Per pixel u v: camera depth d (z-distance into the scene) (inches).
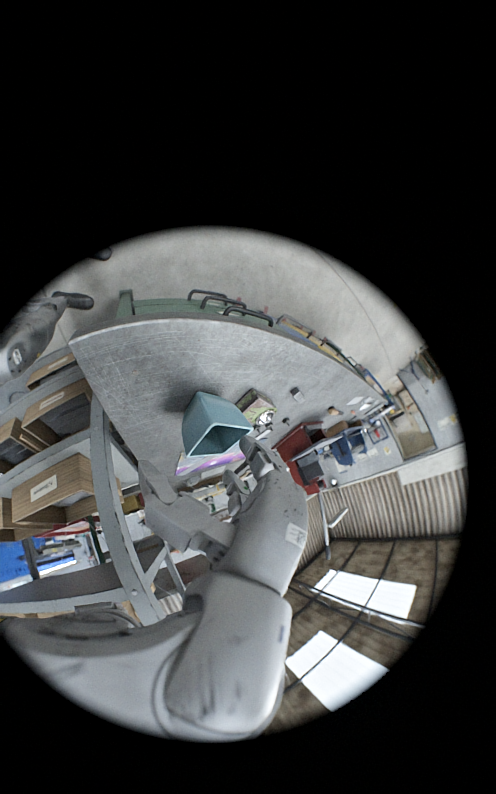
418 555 43.59
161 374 5.69
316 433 22.87
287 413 14.64
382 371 44.22
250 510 3.13
